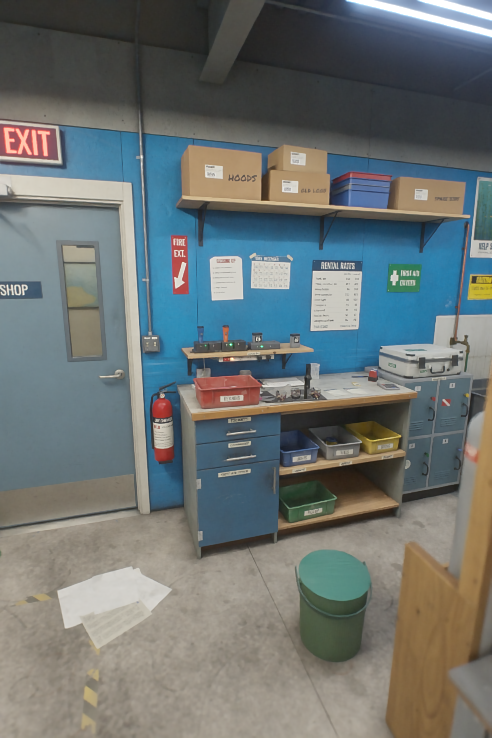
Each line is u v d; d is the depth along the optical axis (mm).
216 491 2227
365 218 2777
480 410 2860
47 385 2467
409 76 2700
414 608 1256
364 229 2809
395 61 2648
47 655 1703
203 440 2138
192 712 1481
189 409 2137
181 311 2545
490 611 1040
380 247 2877
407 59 2670
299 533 2549
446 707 1142
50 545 2419
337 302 2859
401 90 2673
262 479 2301
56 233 2306
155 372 2578
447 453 2898
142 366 2544
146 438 2653
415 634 1258
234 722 1447
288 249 2672
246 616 1914
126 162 2270
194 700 1524
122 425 2662
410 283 3015
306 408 2265
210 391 2122
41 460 2552
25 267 2295
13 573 2183
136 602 1991
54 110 2113
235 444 2200
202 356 2355
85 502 2696
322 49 2490
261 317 2717
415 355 2643
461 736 1020
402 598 1312
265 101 2426
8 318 2324
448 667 1127
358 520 2689
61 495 2637
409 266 2981
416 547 1259
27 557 2311
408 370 2659
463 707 1008
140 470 2670
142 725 1435
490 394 944
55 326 2410
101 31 2125
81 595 2034
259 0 1618
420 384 2686
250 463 2259
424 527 2612
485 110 2899
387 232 2869
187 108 2305
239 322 2677
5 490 2524
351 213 2573
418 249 2977
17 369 2397
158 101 2253
